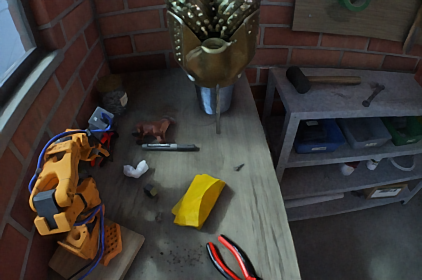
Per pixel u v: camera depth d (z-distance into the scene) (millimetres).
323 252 1247
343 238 1290
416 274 1059
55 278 395
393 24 760
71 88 615
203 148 626
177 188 547
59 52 521
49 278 393
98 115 427
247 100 755
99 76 816
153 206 517
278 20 803
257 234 468
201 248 452
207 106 688
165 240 464
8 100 388
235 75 590
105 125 428
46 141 488
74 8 597
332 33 837
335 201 1357
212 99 660
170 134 663
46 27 489
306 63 936
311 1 720
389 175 1149
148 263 431
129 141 650
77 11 615
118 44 832
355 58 915
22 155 401
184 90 799
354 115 764
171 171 580
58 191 269
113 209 511
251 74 967
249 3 448
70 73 605
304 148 916
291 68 823
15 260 328
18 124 376
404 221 1307
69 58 595
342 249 1244
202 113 718
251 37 515
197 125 684
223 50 515
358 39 850
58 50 522
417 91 839
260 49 887
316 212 1318
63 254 416
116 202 523
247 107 731
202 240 463
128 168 556
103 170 585
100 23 766
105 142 650
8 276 300
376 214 1371
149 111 732
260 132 659
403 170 1163
